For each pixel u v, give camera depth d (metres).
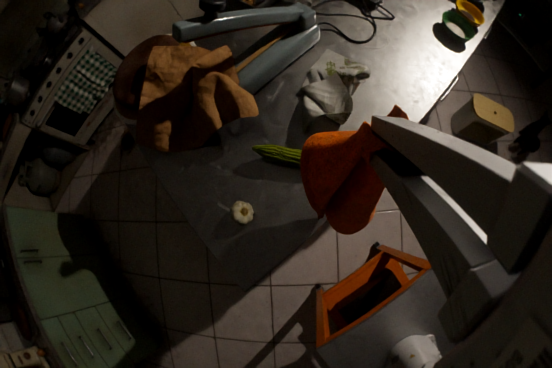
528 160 1.075
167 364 1.309
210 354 1.280
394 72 0.507
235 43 0.596
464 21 0.454
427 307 0.526
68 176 1.731
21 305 0.620
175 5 1.346
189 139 0.562
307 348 1.197
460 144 0.057
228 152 0.544
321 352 0.559
